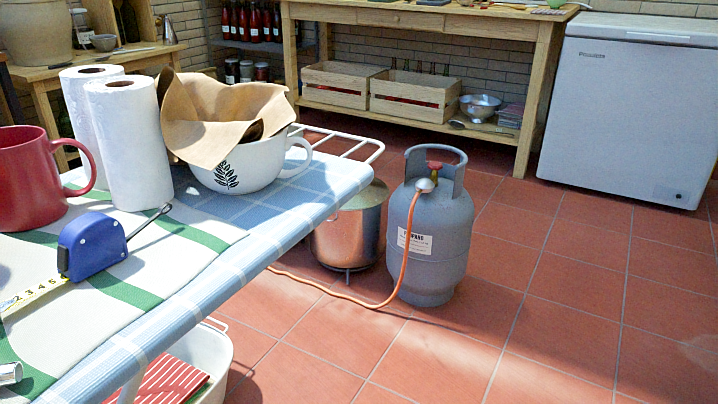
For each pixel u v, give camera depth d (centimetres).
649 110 221.8
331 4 278.0
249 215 56.9
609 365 150.2
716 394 140.9
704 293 181.9
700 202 246.7
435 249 157.5
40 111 237.0
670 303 176.6
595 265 197.4
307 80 323.2
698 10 244.1
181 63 358.1
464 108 288.2
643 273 192.6
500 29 243.5
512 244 210.4
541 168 258.1
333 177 66.3
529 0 259.9
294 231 54.3
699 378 146.0
